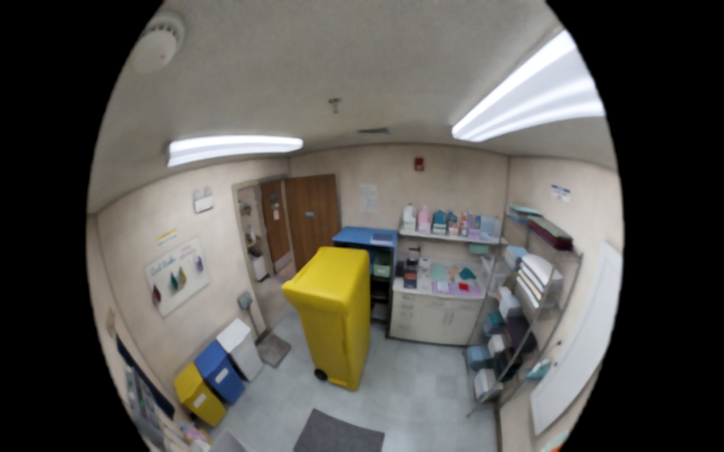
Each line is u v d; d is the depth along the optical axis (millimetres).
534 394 406
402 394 1546
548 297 568
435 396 1420
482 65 249
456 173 1864
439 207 2079
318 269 1622
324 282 1425
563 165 480
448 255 2204
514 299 1093
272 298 3211
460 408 1172
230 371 1286
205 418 734
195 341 1138
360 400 1540
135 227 500
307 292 1320
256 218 3518
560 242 468
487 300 1427
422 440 1002
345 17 196
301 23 194
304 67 364
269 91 449
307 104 658
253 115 612
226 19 100
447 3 115
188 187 1125
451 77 375
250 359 1625
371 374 1844
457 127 838
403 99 643
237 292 1867
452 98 531
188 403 606
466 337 1805
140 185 509
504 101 284
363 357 1914
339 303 1229
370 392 1624
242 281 1959
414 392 1537
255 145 949
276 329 2495
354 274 1517
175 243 1011
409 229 2088
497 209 1736
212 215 1480
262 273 3760
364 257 1810
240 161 1788
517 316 1013
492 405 921
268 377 1706
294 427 1191
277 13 148
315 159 2548
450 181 1926
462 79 363
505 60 176
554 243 515
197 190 1246
